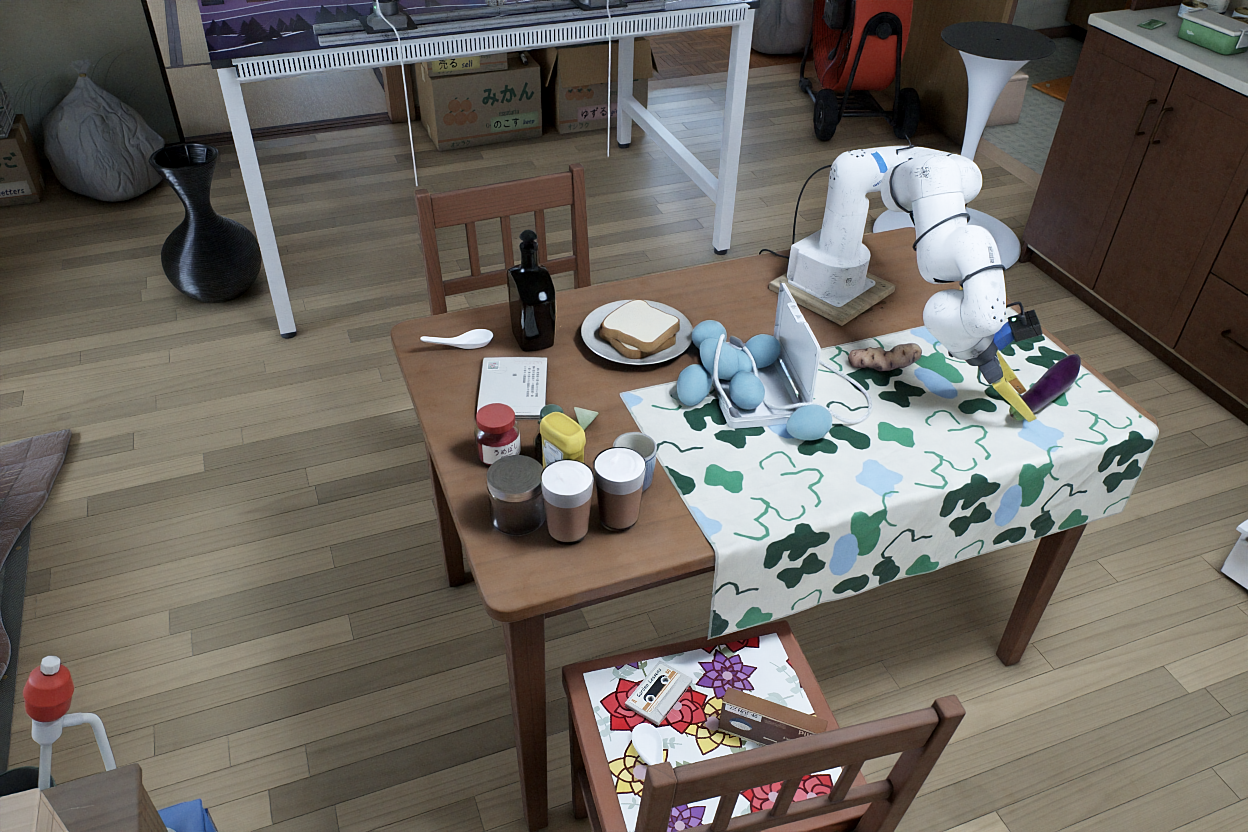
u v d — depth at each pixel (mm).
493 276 2245
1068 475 1669
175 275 3067
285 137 4146
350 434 2701
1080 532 1891
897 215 3668
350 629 2196
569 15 2759
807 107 4503
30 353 2954
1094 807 1906
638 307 1862
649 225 3630
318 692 2069
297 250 3443
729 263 2085
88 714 1589
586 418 1650
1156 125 2772
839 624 2234
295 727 2004
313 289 3254
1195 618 2268
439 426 1660
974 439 1661
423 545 2393
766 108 4484
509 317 1913
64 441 2627
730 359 1677
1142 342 3094
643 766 1479
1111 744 2013
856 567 1602
